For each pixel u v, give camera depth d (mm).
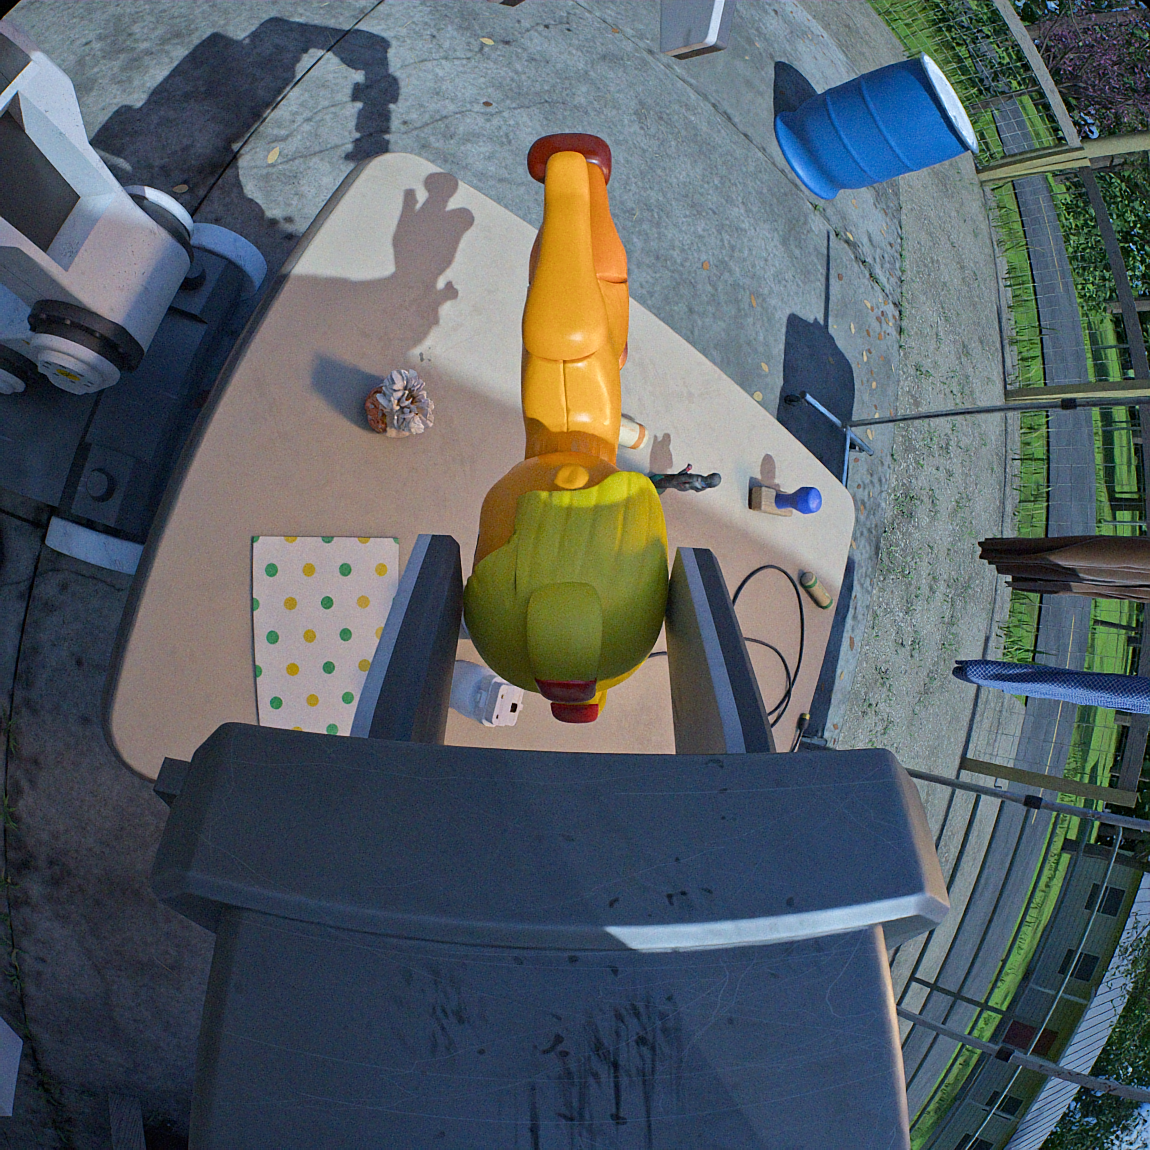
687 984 52
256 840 56
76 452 637
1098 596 1225
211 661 351
